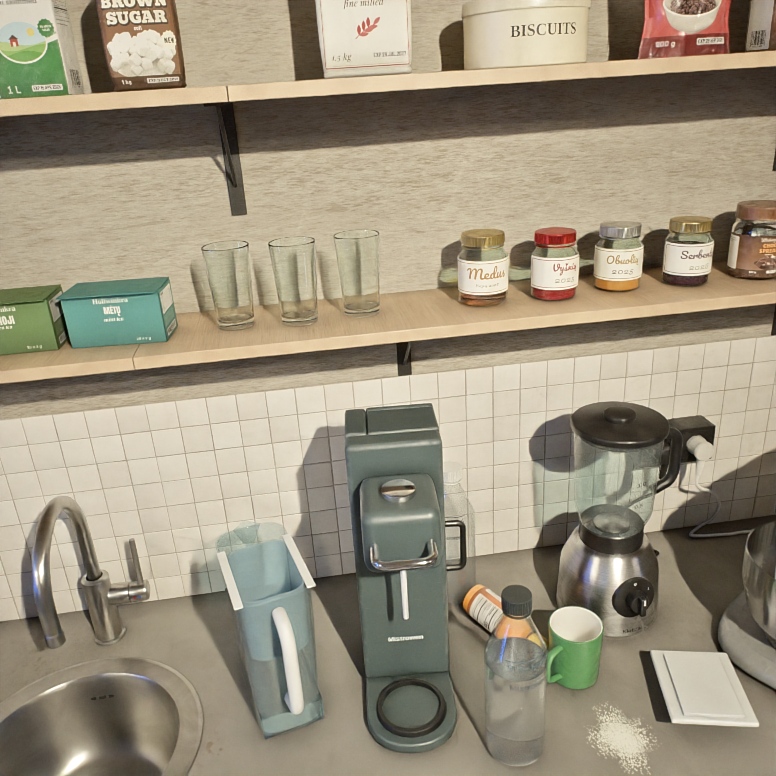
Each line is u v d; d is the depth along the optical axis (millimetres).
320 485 1308
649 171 1181
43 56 880
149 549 1308
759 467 1435
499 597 1219
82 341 1017
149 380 1195
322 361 1226
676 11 954
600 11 1076
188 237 1116
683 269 1109
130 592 1230
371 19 896
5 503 1234
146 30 863
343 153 1101
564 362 1284
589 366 1294
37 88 893
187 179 1084
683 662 1082
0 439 1189
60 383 1175
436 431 982
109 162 1059
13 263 1094
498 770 980
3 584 1293
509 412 1306
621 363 1301
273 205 1116
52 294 1016
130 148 1056
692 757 981
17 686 1173
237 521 1314
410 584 1045
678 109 1149
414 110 1092
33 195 1062
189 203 1097
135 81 884
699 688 1031
